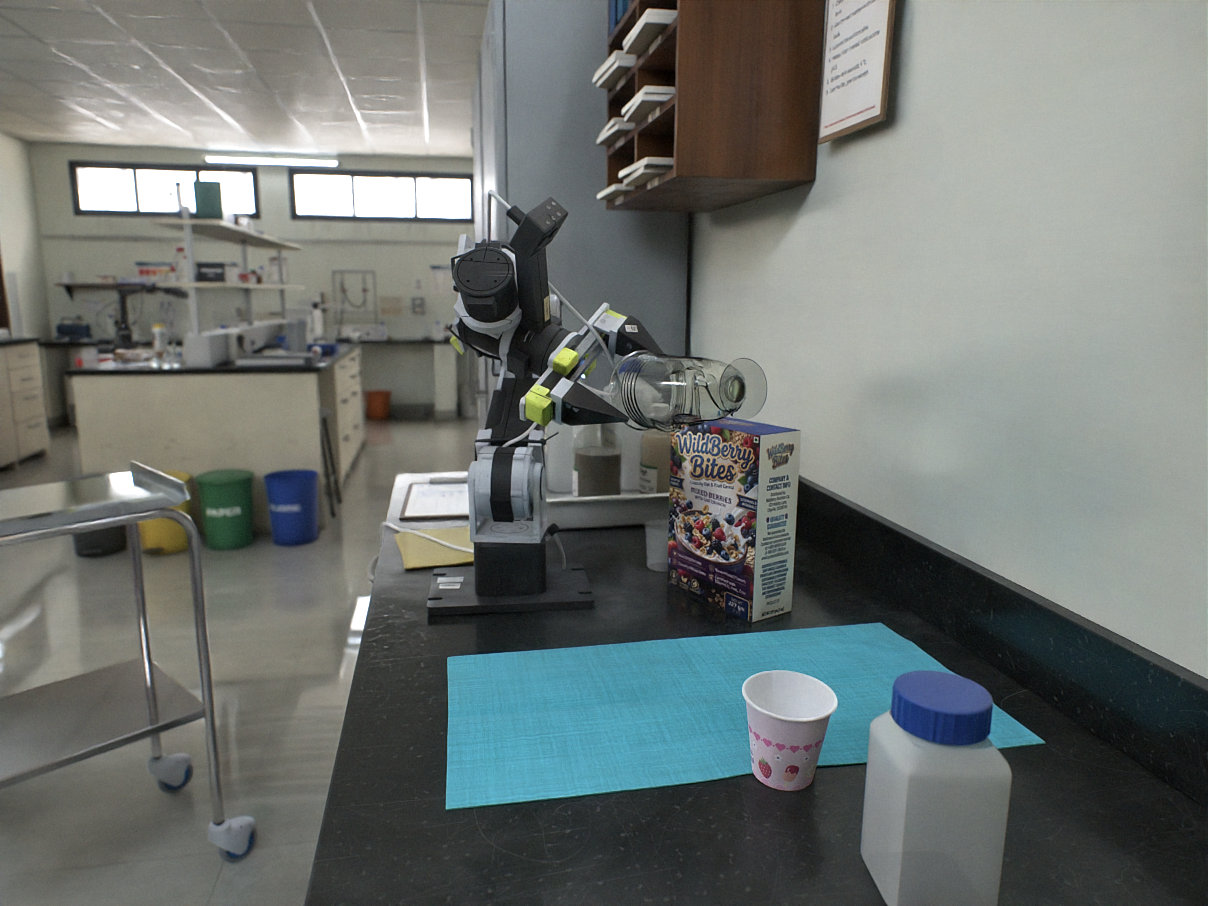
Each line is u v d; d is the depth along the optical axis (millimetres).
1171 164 584
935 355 867
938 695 453
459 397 8646
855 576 1005
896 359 941
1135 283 617
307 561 3847
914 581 885
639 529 1201
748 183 1149
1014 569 757
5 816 1970
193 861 1819
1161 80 590
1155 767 590
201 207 4103
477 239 2314
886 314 959
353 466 5950
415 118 6312
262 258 8030
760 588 859
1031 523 734
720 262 1510
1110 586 649
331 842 514
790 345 1222
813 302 1144
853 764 602
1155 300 600
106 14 3972
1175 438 587
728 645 803
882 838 466
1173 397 588
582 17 1533
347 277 8211
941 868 445
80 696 1769
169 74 5071
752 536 846
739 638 819
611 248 1624
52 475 5606
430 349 8496
